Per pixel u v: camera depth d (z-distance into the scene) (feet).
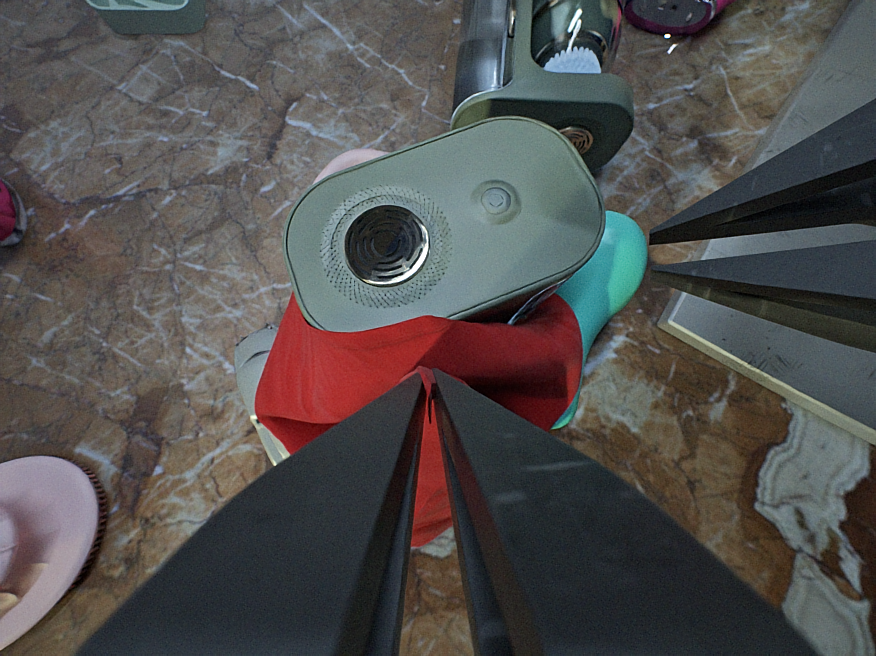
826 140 0.340
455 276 0.432
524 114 0.782
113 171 1.018
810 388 0.775
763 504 0.765
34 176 1.016
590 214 0.450
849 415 0.761
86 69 1.110
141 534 0.776
